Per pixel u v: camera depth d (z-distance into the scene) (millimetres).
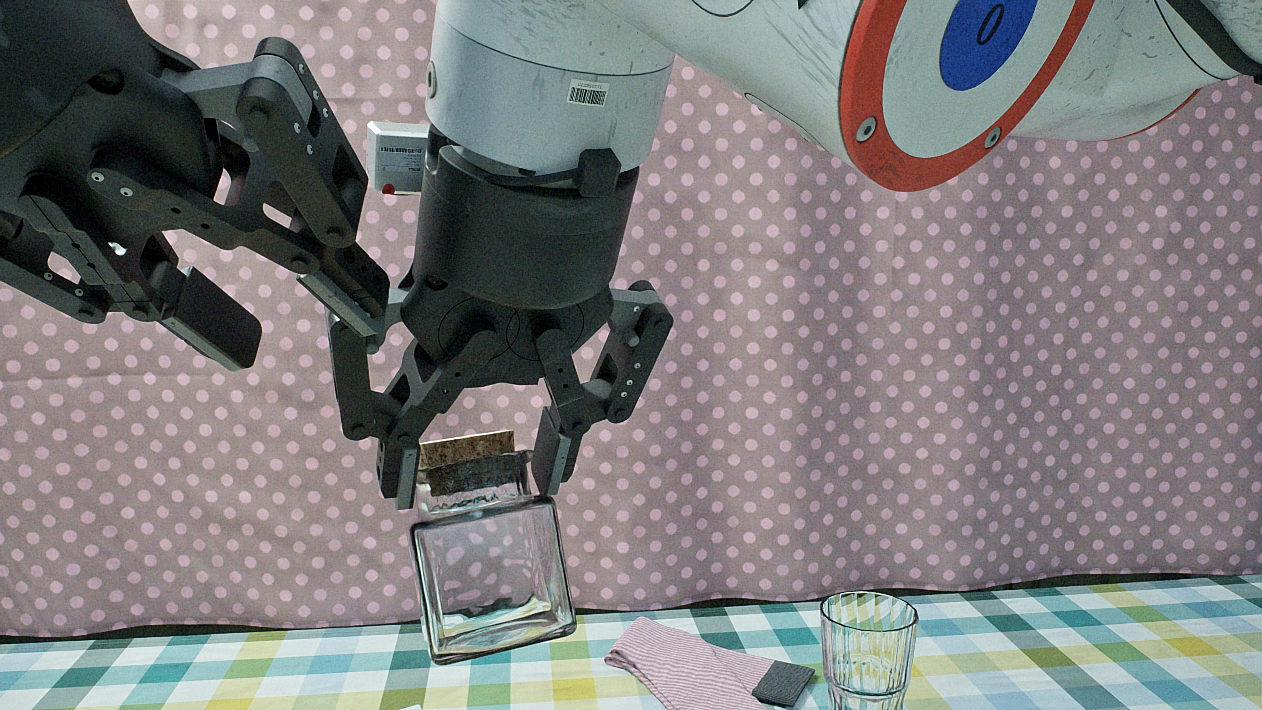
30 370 922
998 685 862
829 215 993
